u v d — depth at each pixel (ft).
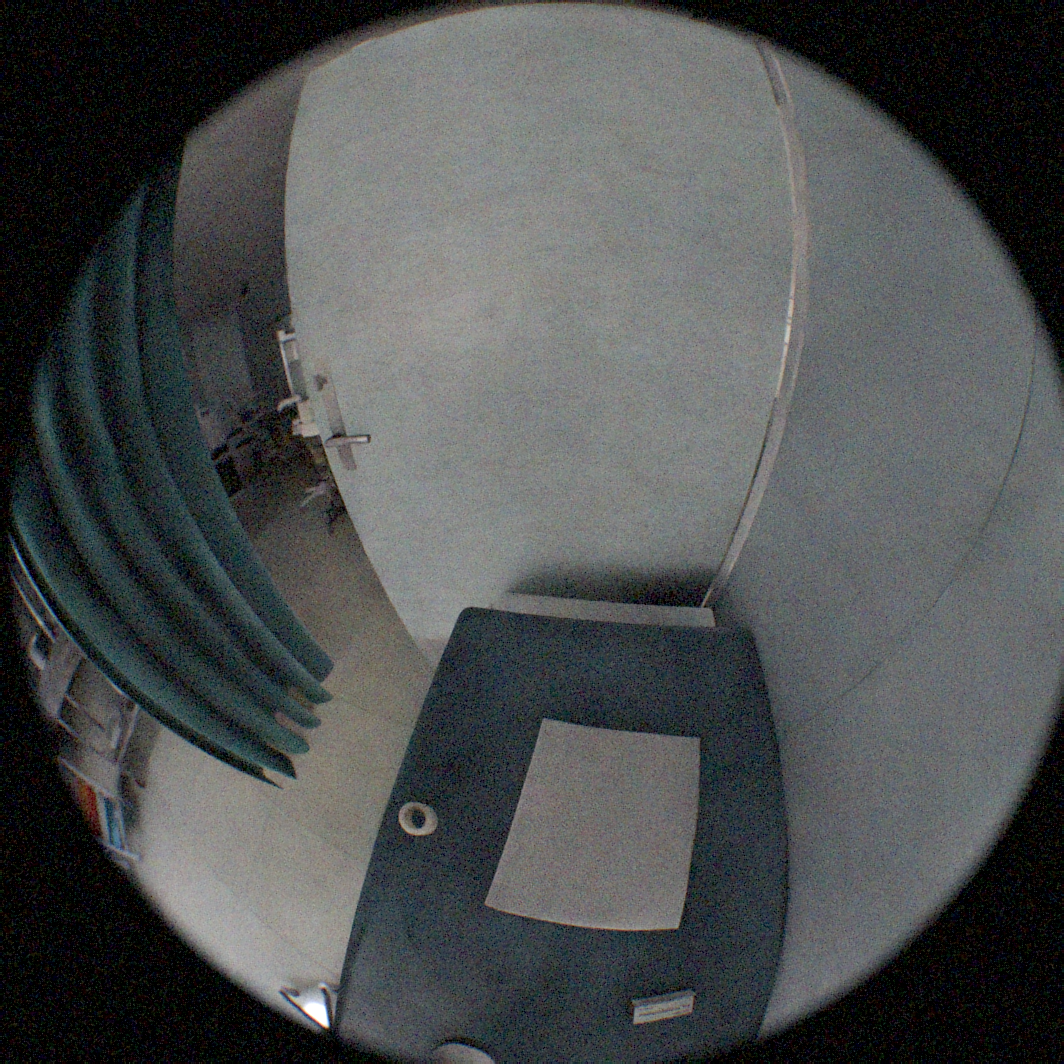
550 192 0.938
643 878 0.715
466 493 2.155
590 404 1.725
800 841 0.652
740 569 2.138
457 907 0.621
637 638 1.749
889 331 0.522
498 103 0.483
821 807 0.660
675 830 0.871
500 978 0.326
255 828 1.525
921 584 0.528
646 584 2.655
